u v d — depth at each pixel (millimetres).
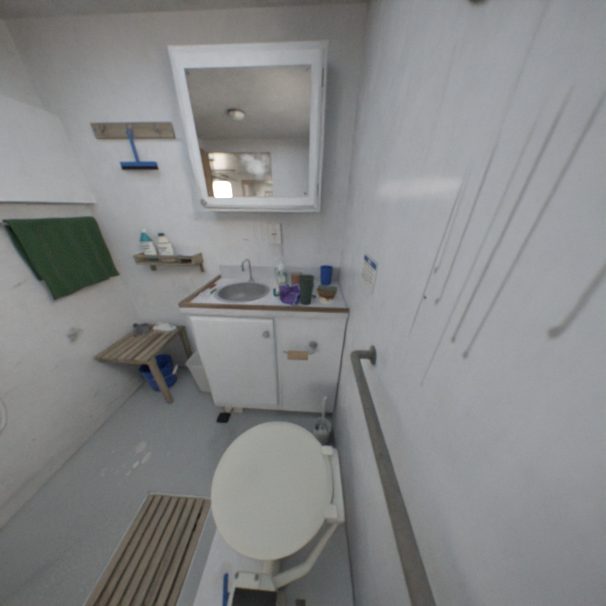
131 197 1104
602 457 117
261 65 724
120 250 1256
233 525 535
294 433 754
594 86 126
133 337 1365
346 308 865
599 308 120
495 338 187
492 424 187
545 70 153
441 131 277
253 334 951
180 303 898
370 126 638
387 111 490
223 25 784
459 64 246
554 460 140
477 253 210
